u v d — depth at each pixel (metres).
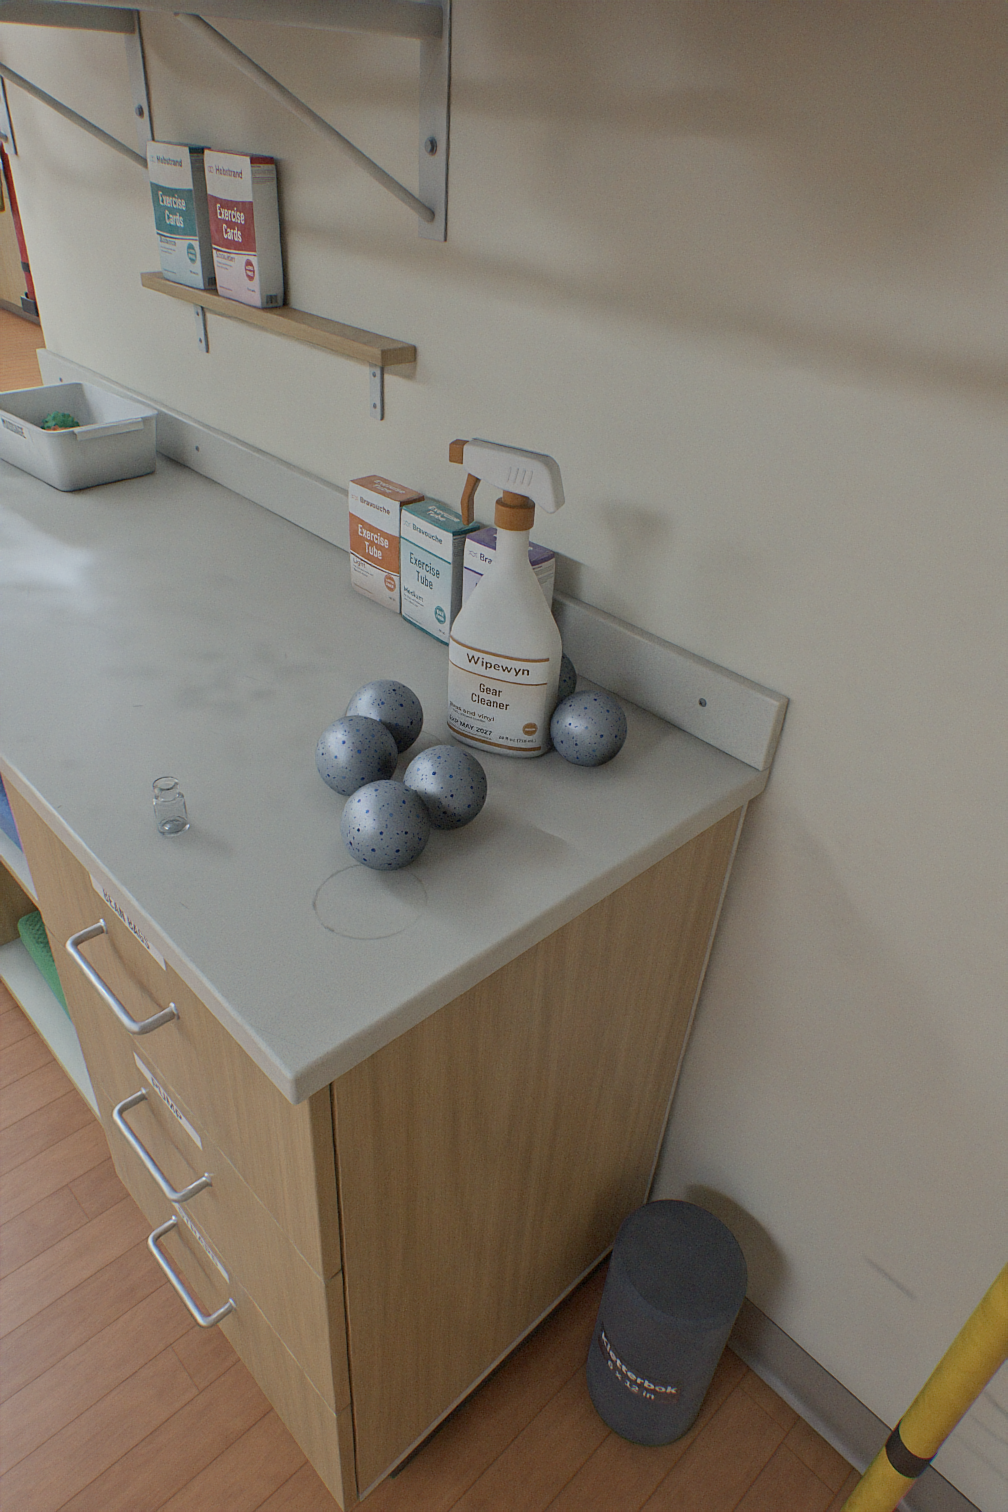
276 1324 0.941
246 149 1.149
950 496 0.703
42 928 1.612
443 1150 0.800
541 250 0.889
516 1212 0.982
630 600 0.964
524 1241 1.038
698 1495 1.155
